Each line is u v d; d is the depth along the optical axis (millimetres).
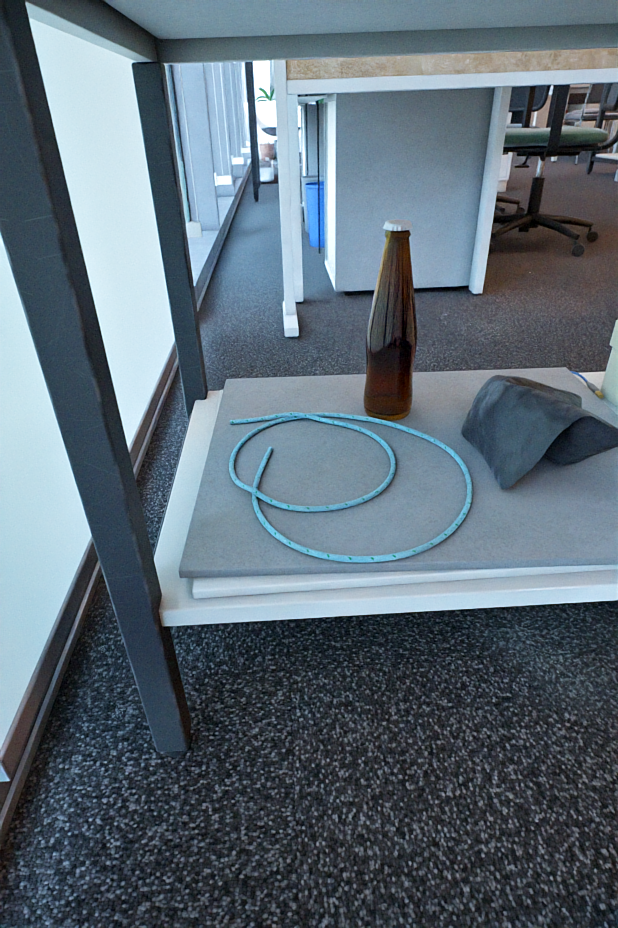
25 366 530
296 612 463
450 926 431
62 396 337
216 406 774
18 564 497
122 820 504
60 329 315
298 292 1826
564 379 766
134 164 988
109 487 374
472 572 469
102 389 343
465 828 489
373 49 610
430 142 1670
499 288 1944
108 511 385
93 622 704
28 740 559
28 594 512
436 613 699
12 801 511
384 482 558
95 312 337
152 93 596
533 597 467
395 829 490
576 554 467
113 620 706
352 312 1764
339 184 1719
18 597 494
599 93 5503
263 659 648
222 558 477
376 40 606
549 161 6287
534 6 471
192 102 2432
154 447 1076
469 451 613
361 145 1666
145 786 529
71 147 681
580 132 2105
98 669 644
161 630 461
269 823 498
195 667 642
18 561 497
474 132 1661
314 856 475
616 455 596
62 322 313
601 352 1414
